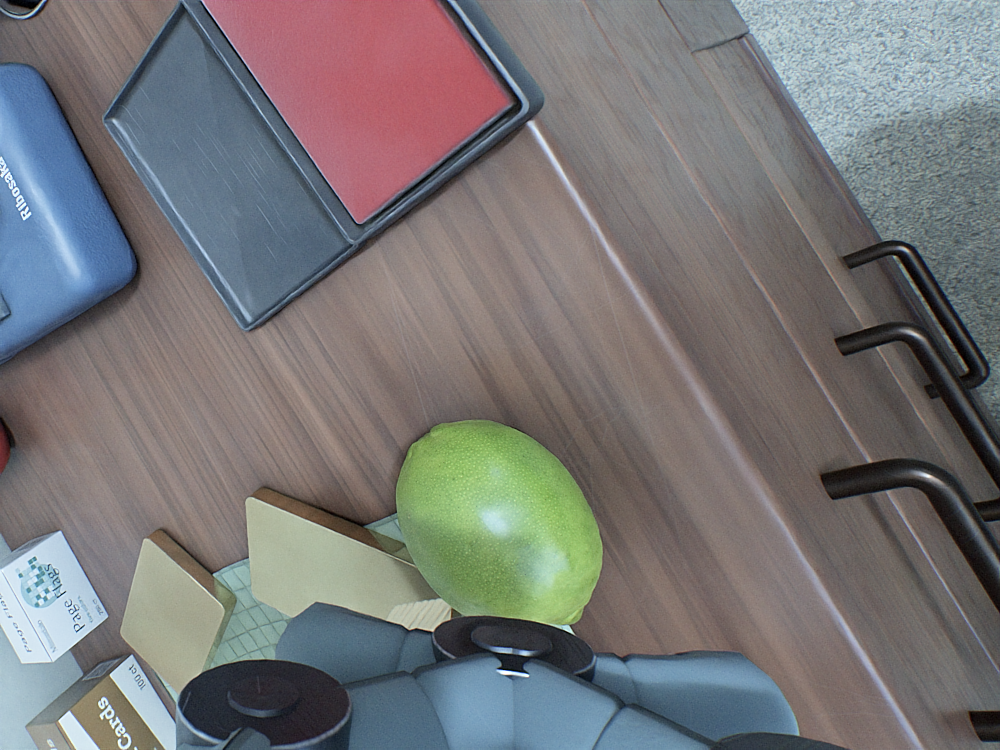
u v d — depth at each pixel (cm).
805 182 60.1
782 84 70.6
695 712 7.9
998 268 73.2
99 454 41.1
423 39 20.5
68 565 46.7
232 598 37.4
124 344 36.2
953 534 26.5
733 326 29.4
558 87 27.6
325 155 23.8
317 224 26.2
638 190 28.7
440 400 26.0
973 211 72.9
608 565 24.3
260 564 33.8
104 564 45.2
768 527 20.8
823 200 62.3
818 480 28.4
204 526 37.4
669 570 23.0
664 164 32.6
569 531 20.4
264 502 32.2
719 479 21.1
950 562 36.5
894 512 33.6
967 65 69.6
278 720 6.9
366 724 7.2
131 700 45.7
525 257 22.3
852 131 76.3
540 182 21.3
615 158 28.5
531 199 21.6
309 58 22.9
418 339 25.7
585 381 22.6
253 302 29.5
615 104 31.5
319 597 32.0
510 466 21.0
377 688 7.6
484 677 7.9
